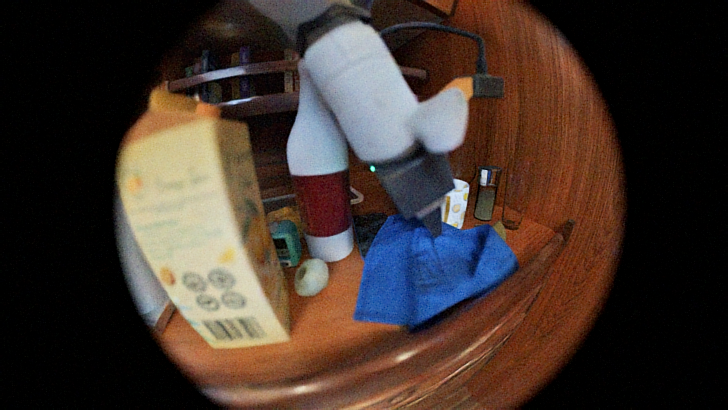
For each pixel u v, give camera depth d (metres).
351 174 0.822
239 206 0.114
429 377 0.149
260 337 0.137
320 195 0.228
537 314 0.327
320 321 0.176
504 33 0.276
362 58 0.113
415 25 0.149
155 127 0.064
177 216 0.084
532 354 0.317
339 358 0.137
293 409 0.084
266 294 0.130
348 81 0.121
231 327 0.123
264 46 0.513
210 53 0.326
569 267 0.261
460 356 0.165
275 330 0.140
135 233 0.072
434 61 0.512
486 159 0.443
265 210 0.470
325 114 0.215
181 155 0.076
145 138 0.062
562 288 0.273
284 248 0.239
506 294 0.148
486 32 0.316
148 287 0.125
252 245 0.126
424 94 0.604
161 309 0.129
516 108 0.329
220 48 0.420
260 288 0.122
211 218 0.094
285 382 0.085
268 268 0.155
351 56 0.111
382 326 0.170
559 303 0.275
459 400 0.520
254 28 0.377
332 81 0.124
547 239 0.275
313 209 0.235
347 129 0.153
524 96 0.301
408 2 0.340
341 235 0.262
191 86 0.314
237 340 0.129
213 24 0.280
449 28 0.141
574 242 0.253
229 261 0.107
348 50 0.108
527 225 0.332
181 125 0.071
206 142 0.081
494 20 0.280
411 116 0.140
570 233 0.249
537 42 0.220
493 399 0.412
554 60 0.207
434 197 0.178
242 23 0.331
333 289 0.221
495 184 0.328
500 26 0.275
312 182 0.221
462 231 0.272
